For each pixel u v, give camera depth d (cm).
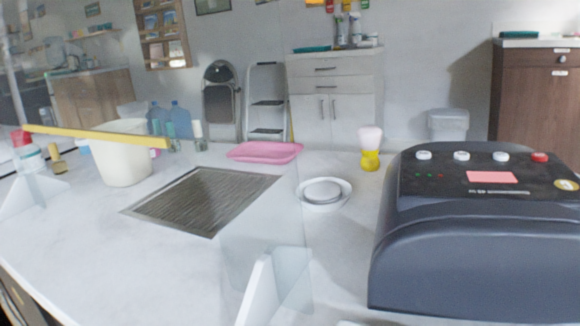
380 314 25.3
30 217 45.0
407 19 218.6
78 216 44.9
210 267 32.8
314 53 214.0
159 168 62.0
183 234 39.1
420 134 241.2
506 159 29.3
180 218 43.2
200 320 26.0
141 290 29.7
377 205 42.0
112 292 29.4
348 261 32.1
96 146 51.7
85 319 25.8
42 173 63.9
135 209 46.2
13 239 38.7
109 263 34.0
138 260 34.4
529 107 163.4
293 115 238.1
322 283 29.4
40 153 63.8
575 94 151.6
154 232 39.9
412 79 230.5
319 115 229.1
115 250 36.4
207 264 33.3
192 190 51.3
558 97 155.7
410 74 229.9
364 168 52.1
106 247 37.0
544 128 163.3
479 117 219.8
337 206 41.1
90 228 41.5
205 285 30.2
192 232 39.2
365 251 33.3
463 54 211.1
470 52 208.9
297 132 241.6
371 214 40.1
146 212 45.1
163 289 29.8
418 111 236.2
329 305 26.8
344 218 39.7
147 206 47.2
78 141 72.3
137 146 54.9
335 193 42.6
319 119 230.2
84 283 30.6
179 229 40.1
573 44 143.4
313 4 240.5
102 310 27.0
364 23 231.4
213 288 29.8
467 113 202.9
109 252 36.0
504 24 193.3
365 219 39.1
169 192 51.2
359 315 25.5
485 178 26.3
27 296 45.0
